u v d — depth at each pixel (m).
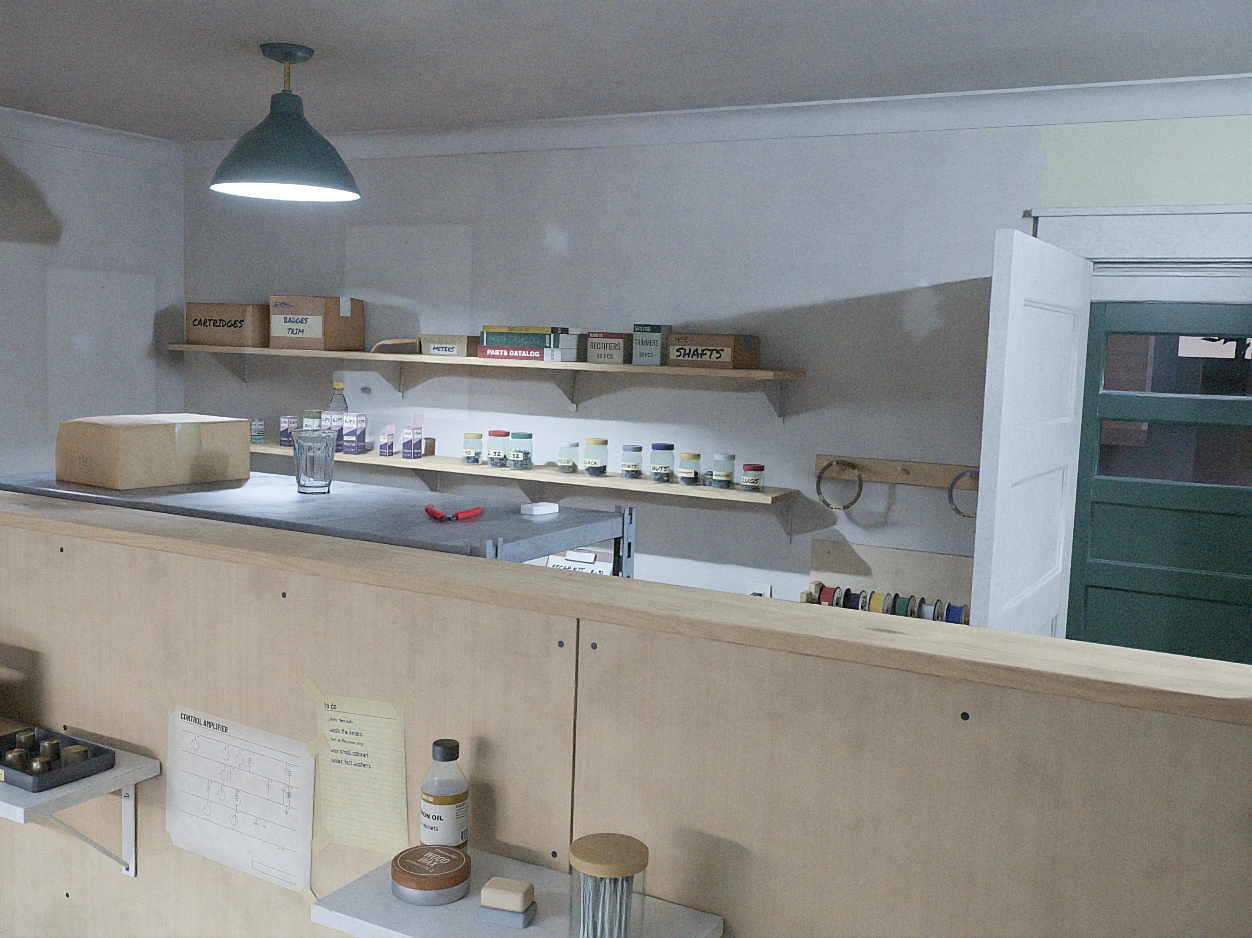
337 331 3.802
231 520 1.663
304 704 1.455
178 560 1.540
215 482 1.988
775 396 3.255
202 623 1.528
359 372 3.983
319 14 2.419
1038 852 1.055
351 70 2.930
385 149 3.848
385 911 1.190
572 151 3.540
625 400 3.519
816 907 1.159
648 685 1.228
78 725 1.658
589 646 1.258
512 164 3.642
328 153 2.696
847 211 3.163
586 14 2.349
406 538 1.521
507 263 3.677
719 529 3.407
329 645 1.429
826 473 3.224
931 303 3.078
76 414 3.992
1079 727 1.031
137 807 1.613
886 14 2.276
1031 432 2.442
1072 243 2.891
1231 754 0.976
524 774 1.309
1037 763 1.050
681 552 3.469
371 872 1.274
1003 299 2.196
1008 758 1.061
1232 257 2.733
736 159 3.299
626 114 3.364
